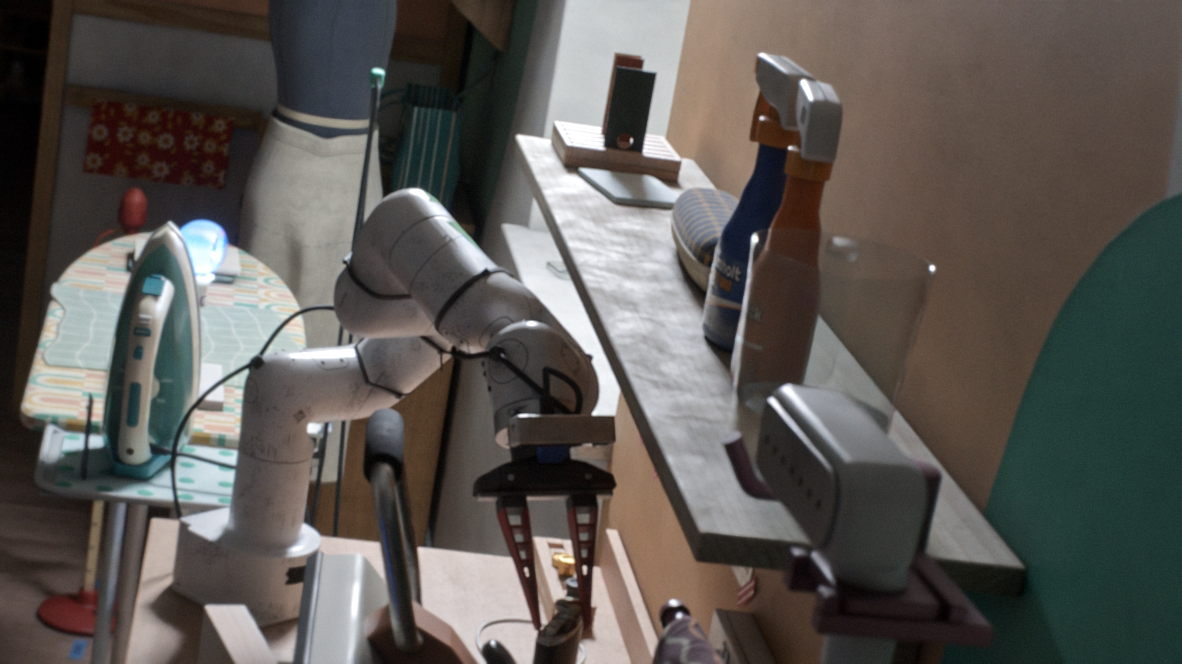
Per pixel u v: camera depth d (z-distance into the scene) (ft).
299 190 13.029
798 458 3.076
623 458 8.706
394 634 4.804
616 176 7.400
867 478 2.921
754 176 5.483
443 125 14.697
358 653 4.871
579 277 6.085
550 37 12.549
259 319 10.951
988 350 4.722
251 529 7.585
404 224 6.828
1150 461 3.839
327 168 13.048
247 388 7.497
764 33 7.214
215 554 7.590
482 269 6.678
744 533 4.254
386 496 4.706
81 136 17.041
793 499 3.079
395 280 6.982
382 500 4.704
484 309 6.592
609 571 8.412
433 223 6.819
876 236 5.657
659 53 12.211
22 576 14.655
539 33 13.071
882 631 3.097
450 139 14.717
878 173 5.711
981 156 4.928
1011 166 4.727
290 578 7.599
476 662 5.151
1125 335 4.015
